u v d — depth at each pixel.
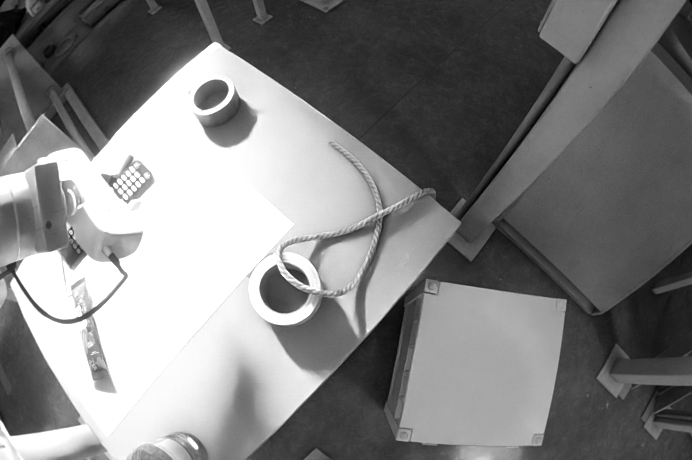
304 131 0.692
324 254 0.630
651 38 0.316
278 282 0.619
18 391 1.236
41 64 1.559
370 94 1.591
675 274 1.325
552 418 1.202
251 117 0.705
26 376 1.264
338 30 1.708
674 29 0.652
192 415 0.559
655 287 1.288
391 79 1.613
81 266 0.632
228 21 1.766
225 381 0.576
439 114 1.558
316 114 0.702
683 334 1.238
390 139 1.528
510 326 0.902
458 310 0.919
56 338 0.591
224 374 0.579
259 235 0.640
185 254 0.634
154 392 0.569
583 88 0.504
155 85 1.664
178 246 0.638
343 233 0.630
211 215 0.652
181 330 0.598
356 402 1.261
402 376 1.008
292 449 1.215
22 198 0.274
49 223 0.297
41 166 0.285
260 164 0.677
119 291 0.618
